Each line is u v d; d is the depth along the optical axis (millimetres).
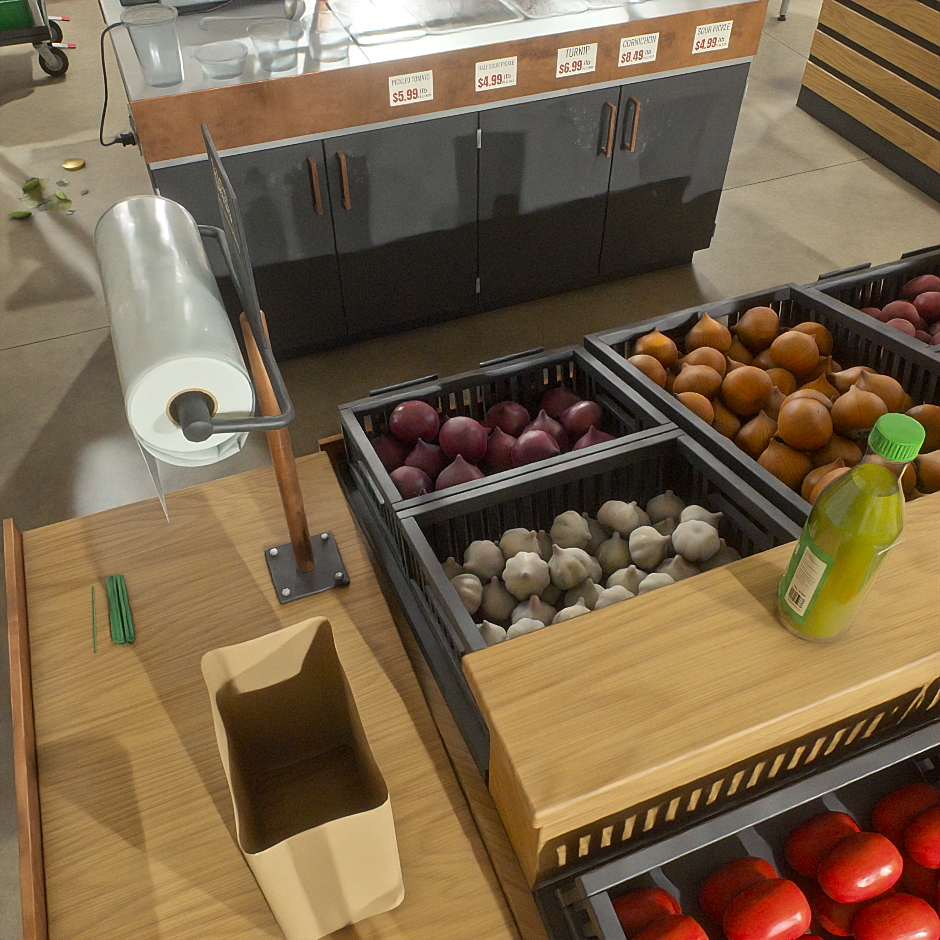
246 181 2167
